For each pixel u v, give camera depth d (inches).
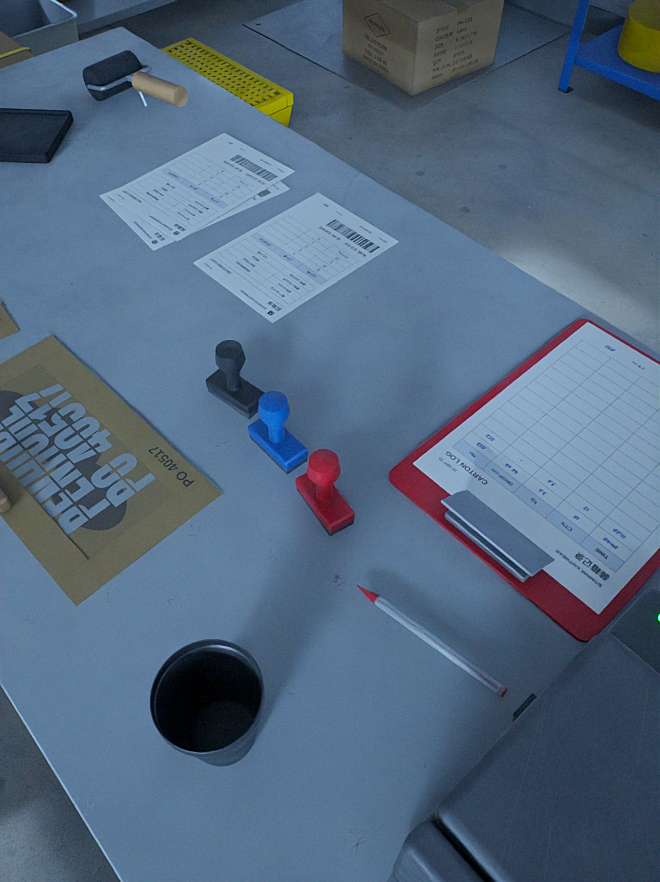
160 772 20.79
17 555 25.14
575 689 15.40
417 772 20.72
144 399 29.46
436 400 29.27
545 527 25.41
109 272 34.36
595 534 25.22
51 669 22.66
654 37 96.26
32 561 24.99
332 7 125.32
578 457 27.25
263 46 117.03
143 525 25.77
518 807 14.02
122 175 39.32
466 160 96.26
